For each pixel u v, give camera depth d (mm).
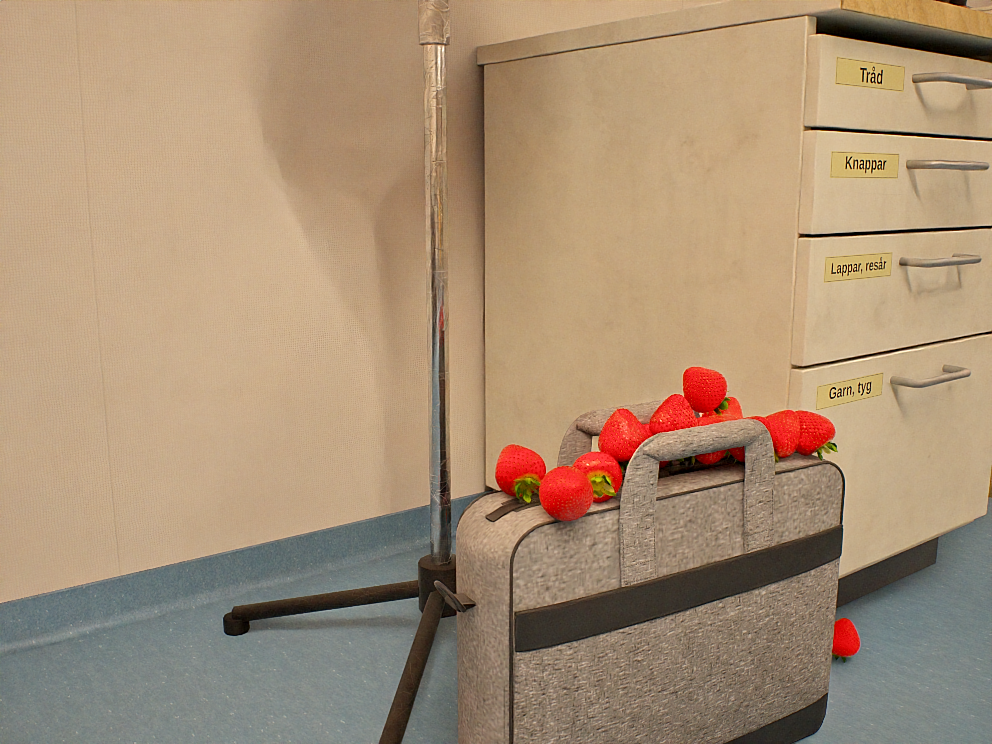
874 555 1172
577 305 1301
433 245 1062
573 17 1513
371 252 1365
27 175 1082
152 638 1184
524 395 1420
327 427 1367
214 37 1184
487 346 1480
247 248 1254
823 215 1001
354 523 1416
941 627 1208
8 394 1107
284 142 1261
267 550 1337
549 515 760
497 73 1380
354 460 1402
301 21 1248
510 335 1430
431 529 1134
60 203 1108
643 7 1597
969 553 1450
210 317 1239
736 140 1054
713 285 1106
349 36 1292
